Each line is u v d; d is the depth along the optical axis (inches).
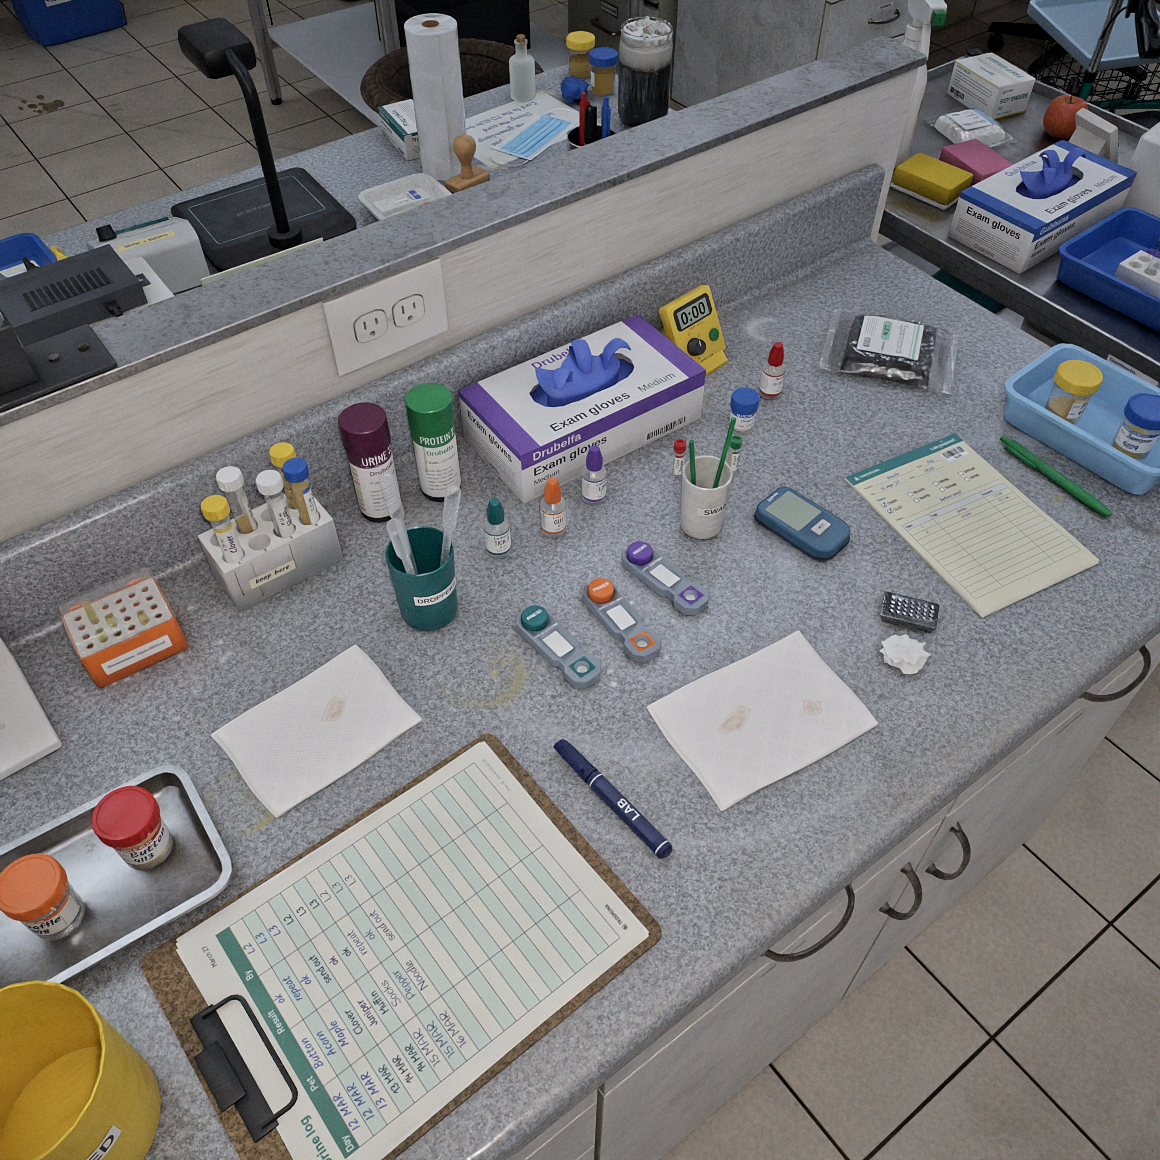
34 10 148.82
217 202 56.38
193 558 39.85
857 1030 62.59
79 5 151.88
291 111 139.73
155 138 134.94
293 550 38.08
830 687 35.88
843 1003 63.63
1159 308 50.91
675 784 33.65
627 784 33.66
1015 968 64.99
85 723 35.21
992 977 64.63
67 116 138.94
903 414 45.46
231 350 36.32
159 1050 28.38
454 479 41.47
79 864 31.80
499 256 41.07
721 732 34.71
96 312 42.30
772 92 46.59
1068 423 42.38
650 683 36.23
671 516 41.47
